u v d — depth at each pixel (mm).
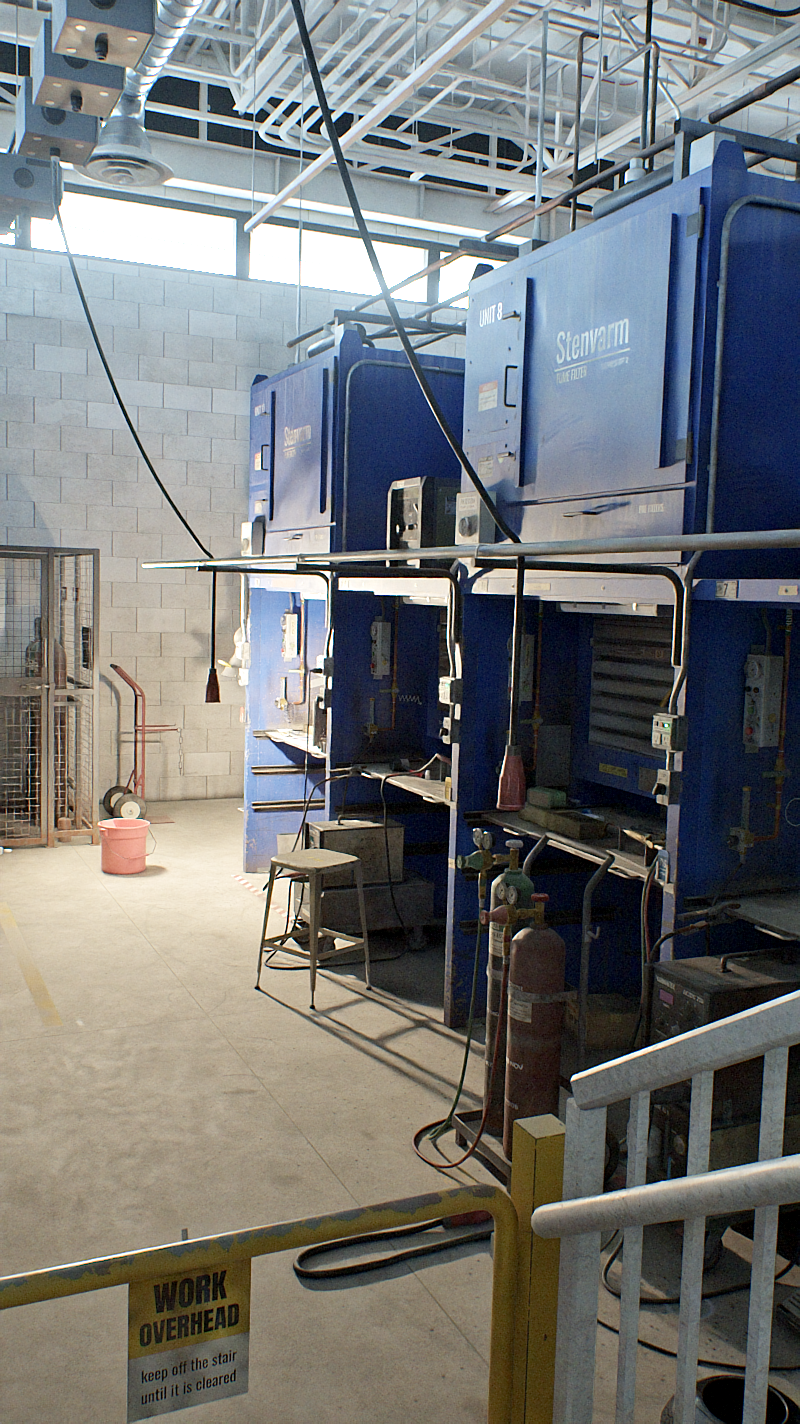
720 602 3576
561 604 4583
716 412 3488
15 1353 2842
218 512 10119
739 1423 2447
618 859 4194
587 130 11122
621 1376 1424
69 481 9595
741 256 3499
